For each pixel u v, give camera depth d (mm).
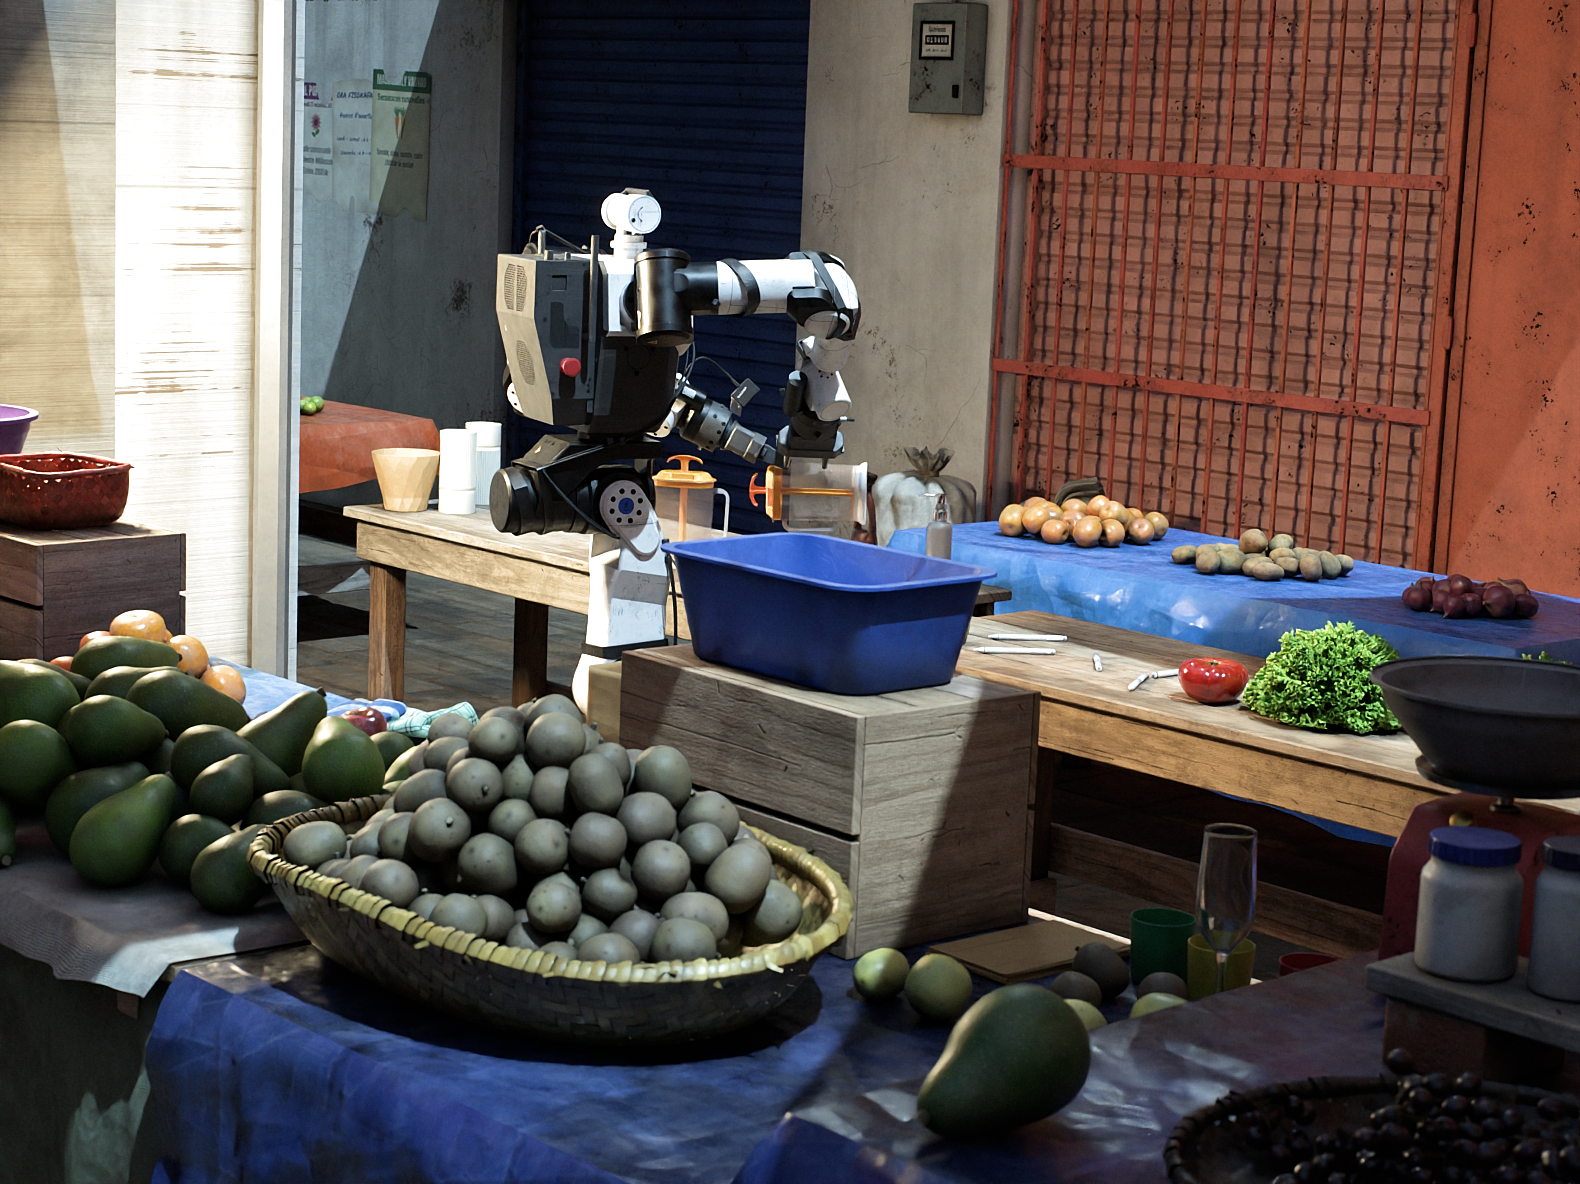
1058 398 8866
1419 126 7809
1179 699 4617
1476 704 2702
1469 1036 2342
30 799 3324
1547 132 7388
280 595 6087
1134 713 4552
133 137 5788
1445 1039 2360
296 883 2796
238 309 6015
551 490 4925
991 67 8764
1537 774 2524
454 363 10990
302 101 6045
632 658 3310
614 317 4843
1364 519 8040
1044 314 8882
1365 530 8042
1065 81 8740
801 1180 2186
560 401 4871
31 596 4385
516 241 10740
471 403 10928
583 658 5113
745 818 3170
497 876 2777
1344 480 7922
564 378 4864
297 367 6135
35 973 3188
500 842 2788
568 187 10516
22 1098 3217
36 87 5627
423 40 10971
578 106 10433
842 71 9257
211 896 3109
